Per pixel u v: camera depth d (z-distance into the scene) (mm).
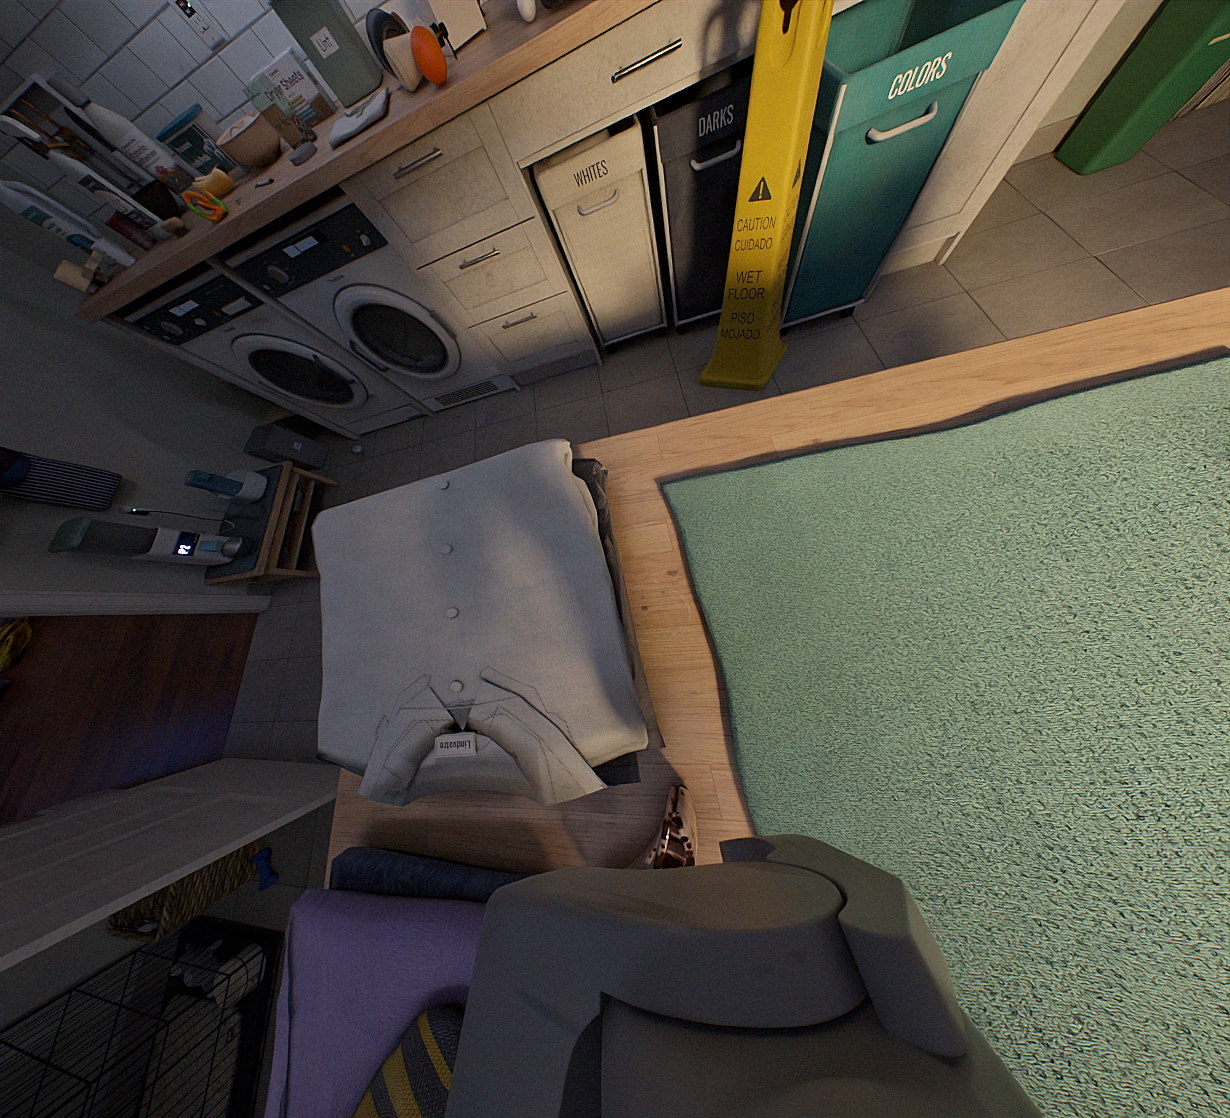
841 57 833
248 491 1518
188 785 1188
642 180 947
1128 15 959
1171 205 1064
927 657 183
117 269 1101
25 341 1223
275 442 1747
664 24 667
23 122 948
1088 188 1162
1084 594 173
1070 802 152
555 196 950
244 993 1017
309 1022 173
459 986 155
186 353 1300
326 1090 159
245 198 907
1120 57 1037
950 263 1222
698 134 842
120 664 1918
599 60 703
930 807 164
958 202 1037
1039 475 195
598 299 1280
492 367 1531
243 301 1115
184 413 1588
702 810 193
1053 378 213
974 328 1120
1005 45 740
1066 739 159
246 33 848
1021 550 186
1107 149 1112
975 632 181
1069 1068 130
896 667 186
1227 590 159
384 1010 159
